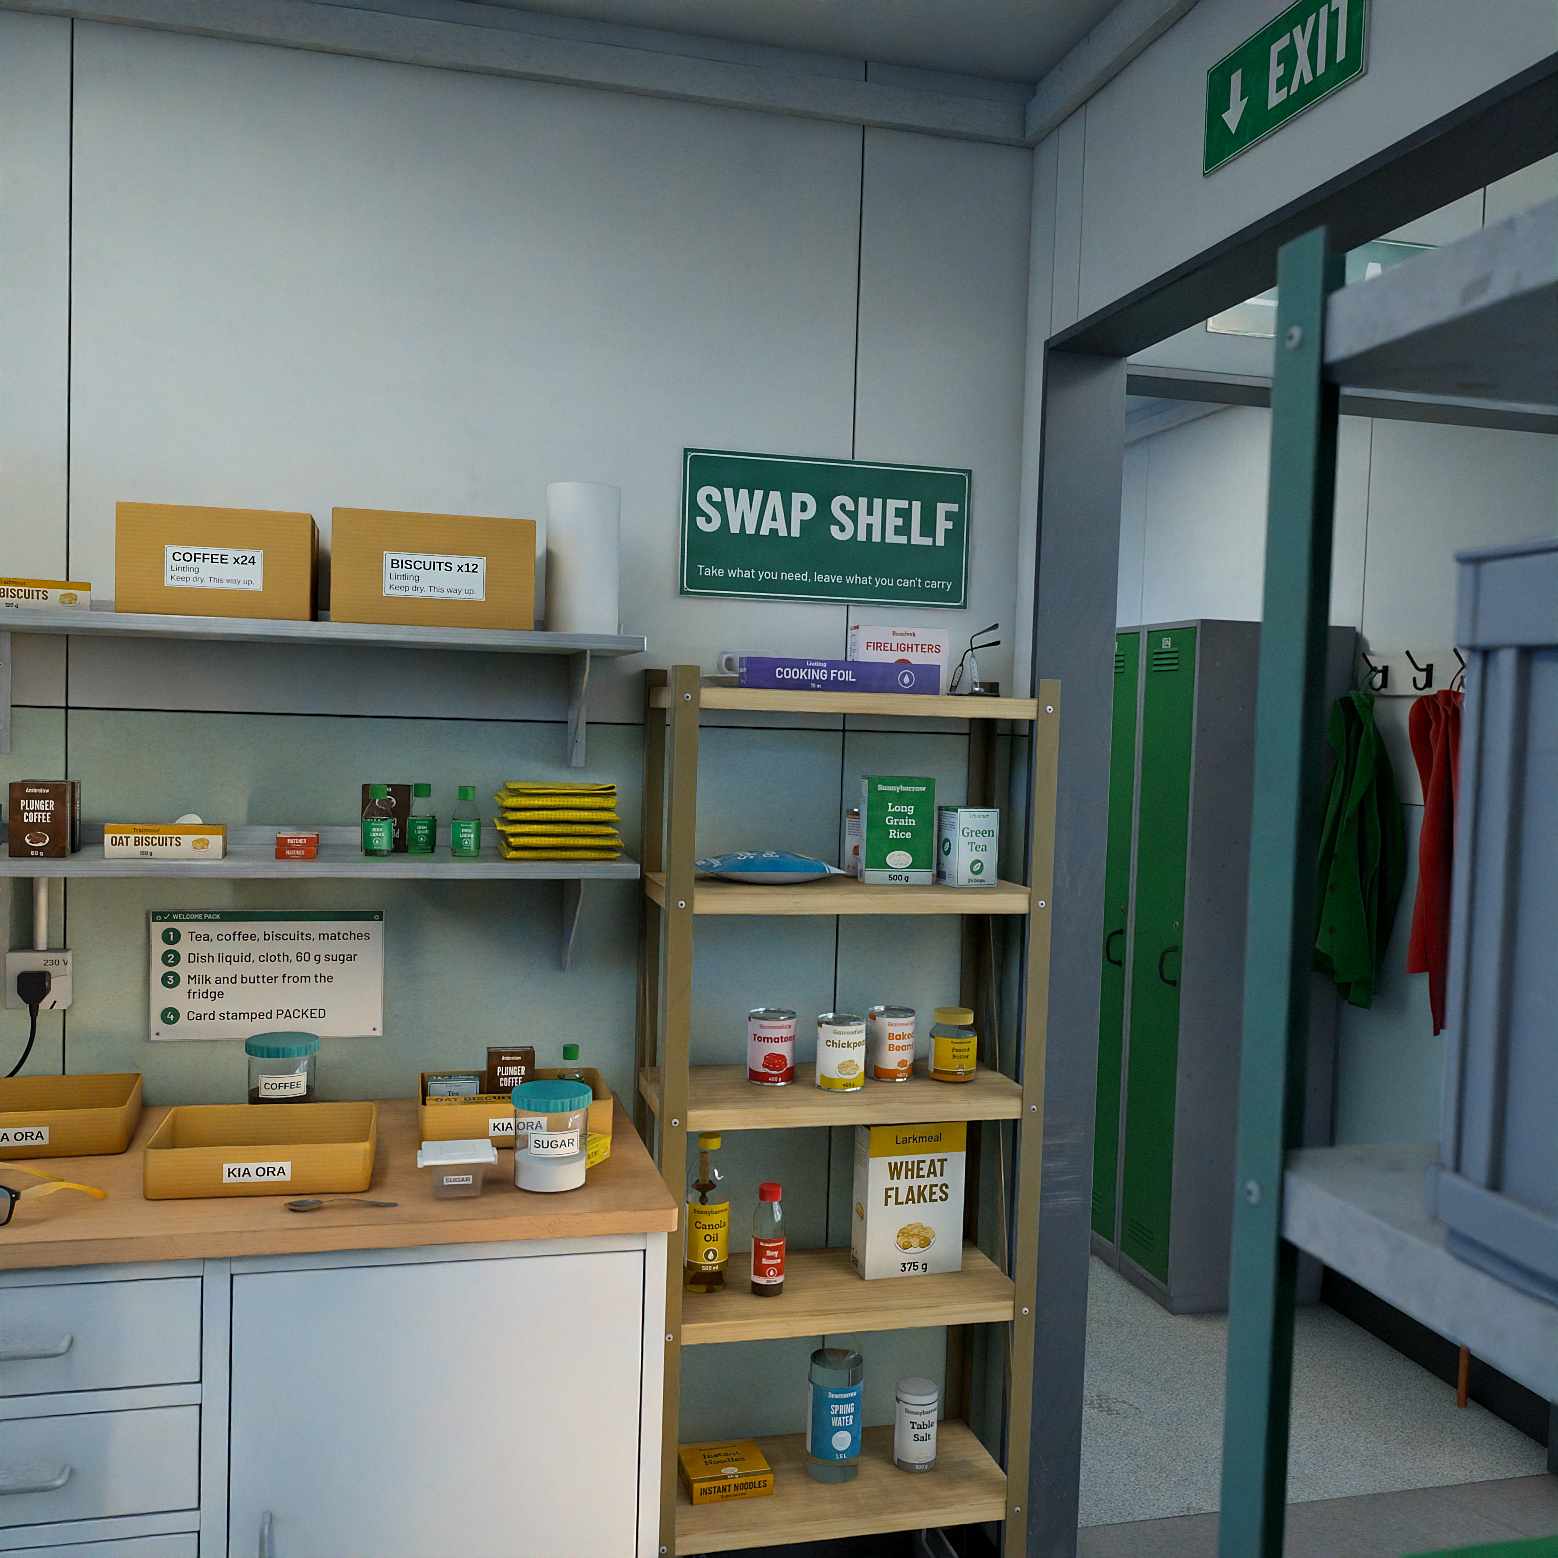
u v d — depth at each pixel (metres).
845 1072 2.294
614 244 2.345
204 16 2.152
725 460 2.400
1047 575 2.429
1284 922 0.682
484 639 2.072
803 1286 2.341
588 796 2.180
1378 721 3.783
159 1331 1.732
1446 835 3.412
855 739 2.488
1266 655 0.700
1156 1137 3.912
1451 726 3.370
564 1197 1.884
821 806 2.480
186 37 2.175
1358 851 3.713
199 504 2.214
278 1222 1.762
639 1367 1.878
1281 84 1.783
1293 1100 0.721
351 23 2.202
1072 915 2.473
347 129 2.237
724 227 2.386
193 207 2.190
